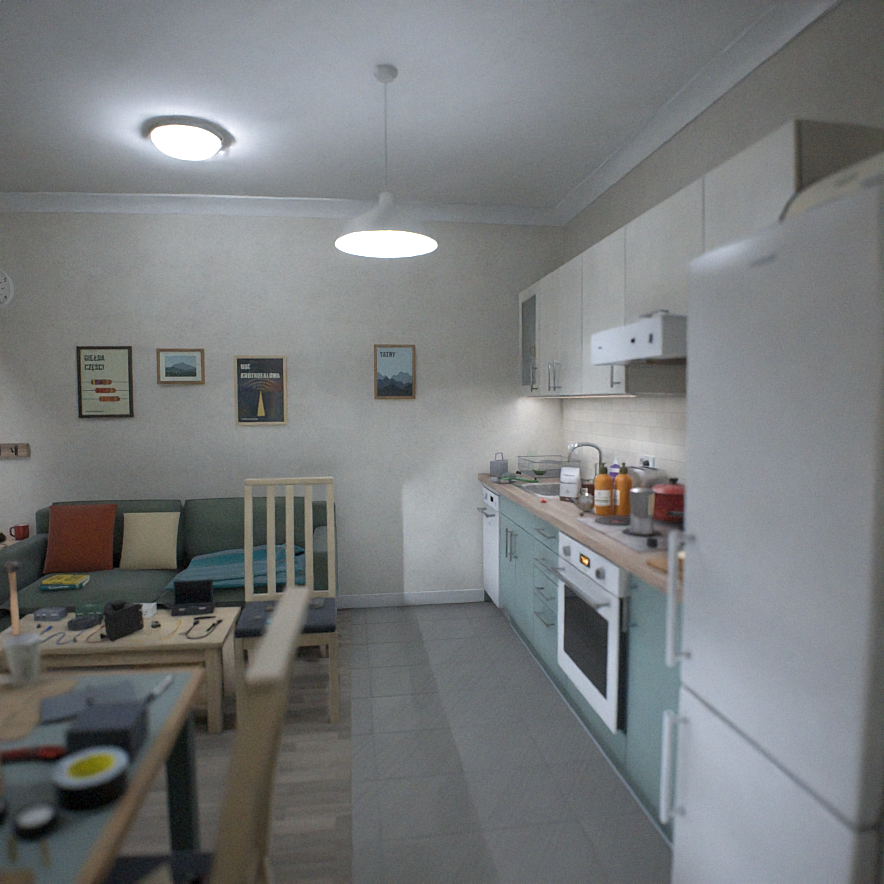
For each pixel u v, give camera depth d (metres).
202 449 4.024
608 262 2.771
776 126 2.106
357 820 2.036
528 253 4.269
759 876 1.241
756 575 1.269
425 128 2.949
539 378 3.823
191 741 1.501
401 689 3.003
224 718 2.712
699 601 1.485
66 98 2.561
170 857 1.248
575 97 2.637
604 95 2.616
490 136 3.044
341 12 2.032
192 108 2.698
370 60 2.337
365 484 4.189
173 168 3.403
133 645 2.489
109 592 3.174
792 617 1.160
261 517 3.799
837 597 1.047
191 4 1.965
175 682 1.467
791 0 1.901
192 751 1.507
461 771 2.318
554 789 2.199
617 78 2.471
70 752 1.100
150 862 1.231
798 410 1.142
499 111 2.773
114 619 2.528
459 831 1.981
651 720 1.889
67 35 2.104
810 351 1.108
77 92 2.514
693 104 2.568
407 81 2.501
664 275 2.274
